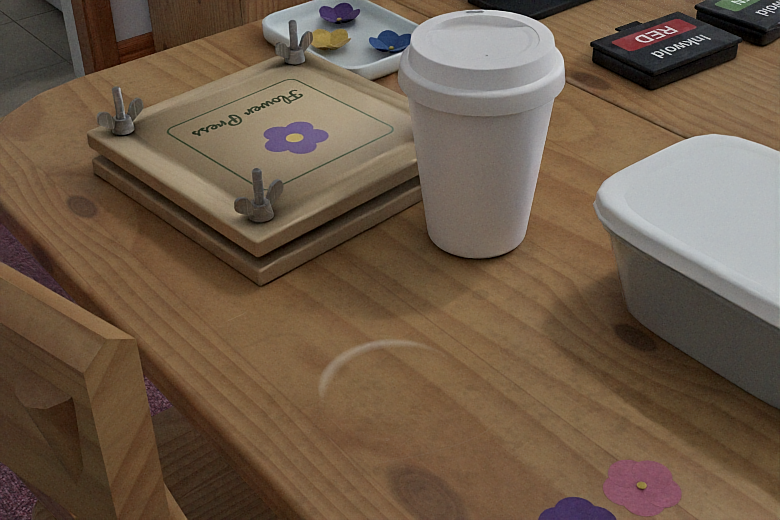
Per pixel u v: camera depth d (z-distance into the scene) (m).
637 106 0.805
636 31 0.870
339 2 0.950
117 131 0.719
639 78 0.828
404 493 0.508
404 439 0.536
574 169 0.736
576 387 0.563
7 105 2.461
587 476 0.514
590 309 0.615
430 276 0.643
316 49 0.888
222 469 0.941
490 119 0.586
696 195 0.578
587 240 0.669
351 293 0.631
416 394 0.562
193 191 0.663
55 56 2.663
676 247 0.539
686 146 0.617
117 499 0.392
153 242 0.677
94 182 0.736
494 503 0.502
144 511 0.407
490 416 0.548
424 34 0.609
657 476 0.512
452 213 0.635
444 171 0.617
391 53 0.879
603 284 0.633
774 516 0.492
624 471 0.516
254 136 0.716
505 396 0.559
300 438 0.538
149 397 1.674
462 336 0.598
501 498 0.504
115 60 2.471
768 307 0.505
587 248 0.662
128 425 0.383
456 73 0.577
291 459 0.527
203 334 0.605
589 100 0.814
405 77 0.600
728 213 0.564
